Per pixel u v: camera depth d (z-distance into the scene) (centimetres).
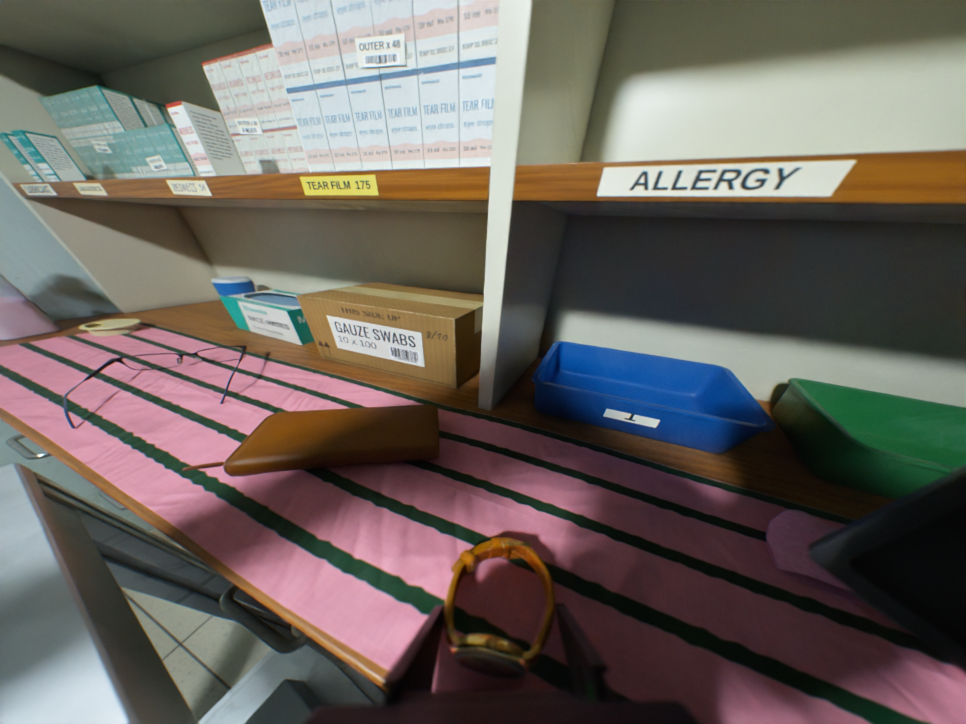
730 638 14.8
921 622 8.4
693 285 33.6
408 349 35.7
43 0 31.9
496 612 15.4
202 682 60.2
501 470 24.7
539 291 34.1
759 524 21.0
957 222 22.8
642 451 27.8
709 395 34.7
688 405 35.7
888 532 9.5
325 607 15.2
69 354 41.2
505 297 24.1
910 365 30.4
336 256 52.4
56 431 26.6
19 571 15.3
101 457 24.0
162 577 31.5
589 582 16.9
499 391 33.2
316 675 53.6
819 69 22.0
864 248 26.6
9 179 44.7
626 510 21.6
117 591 17.8
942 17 19.0
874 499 23.7
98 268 55.1
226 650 64.8
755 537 20.0
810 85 22.5
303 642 22.8
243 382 36.3
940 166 11.9
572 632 11.1
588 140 29.5
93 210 52.4
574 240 35.6
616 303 38.3
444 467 24.7
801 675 13.6
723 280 32.2
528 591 16.3
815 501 23.2
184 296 67.5
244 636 67.2
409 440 24.6
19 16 34.7
